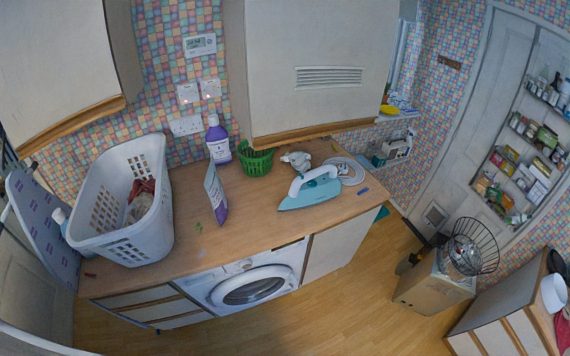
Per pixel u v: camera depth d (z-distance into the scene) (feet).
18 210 0.815
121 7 1.091
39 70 0.684
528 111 1.884
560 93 1.007
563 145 1.297
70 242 1.125
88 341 2.608
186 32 1.943
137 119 2.366
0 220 0.576
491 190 2.857
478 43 2.330
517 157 2.312
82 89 1.078
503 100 2.356
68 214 1.728
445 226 4.627
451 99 3.556
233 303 3.193
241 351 3.390
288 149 3.563
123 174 2.481
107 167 2.225
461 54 2.831
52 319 2.091
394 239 5.534
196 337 3.499
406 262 4.268
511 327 1.461
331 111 2.276
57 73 0.833
